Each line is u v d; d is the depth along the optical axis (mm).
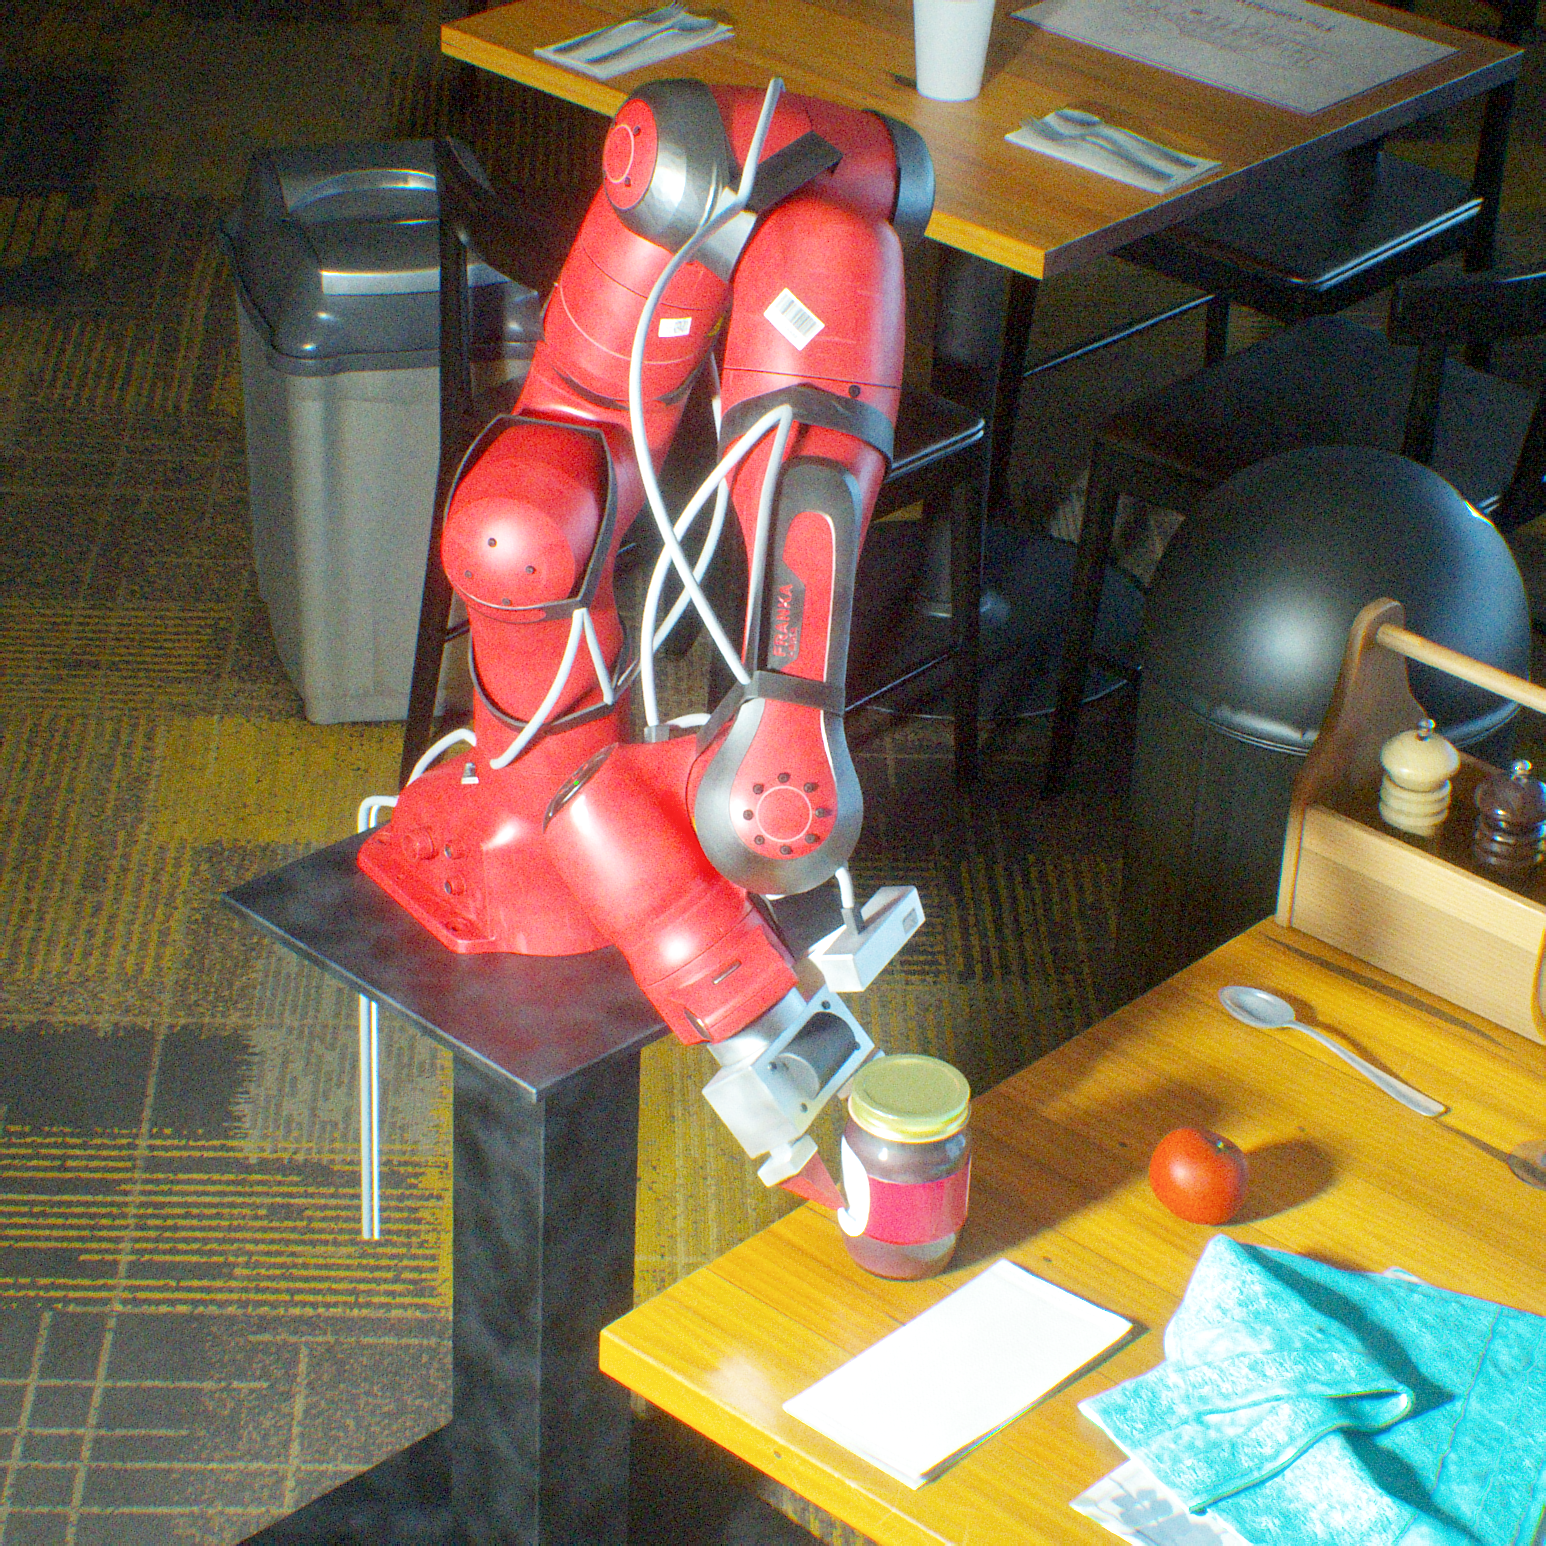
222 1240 3827
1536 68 6688
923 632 4858
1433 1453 2459
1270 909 3691
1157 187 4186
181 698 4710
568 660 2789
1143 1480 2433
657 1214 3889
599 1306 3158
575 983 2918
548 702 2817
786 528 2469
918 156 2621
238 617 4884
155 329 5588
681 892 2532
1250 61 4524
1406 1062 2830
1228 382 4457
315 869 3037
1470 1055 2841
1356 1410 2478
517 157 6178
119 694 4712
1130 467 4347
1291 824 2935
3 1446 3560
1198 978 2912
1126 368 5604
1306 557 3583
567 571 2741
